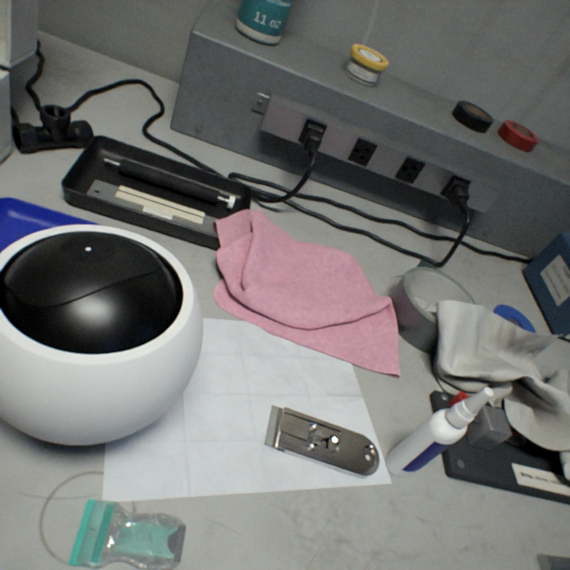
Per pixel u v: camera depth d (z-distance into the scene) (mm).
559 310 660
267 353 458
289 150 688
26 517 298
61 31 749
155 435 363
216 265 518
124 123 645
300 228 623
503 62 750
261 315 487
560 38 723
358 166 700
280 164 704
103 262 279
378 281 605
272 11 608
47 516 303
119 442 350
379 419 453
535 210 738
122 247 298
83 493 319
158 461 350
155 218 500
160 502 332
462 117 708
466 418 360
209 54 602
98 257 283
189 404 391
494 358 539
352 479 397
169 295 303
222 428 387
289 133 636
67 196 489
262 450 386
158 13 725
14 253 295
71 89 655
